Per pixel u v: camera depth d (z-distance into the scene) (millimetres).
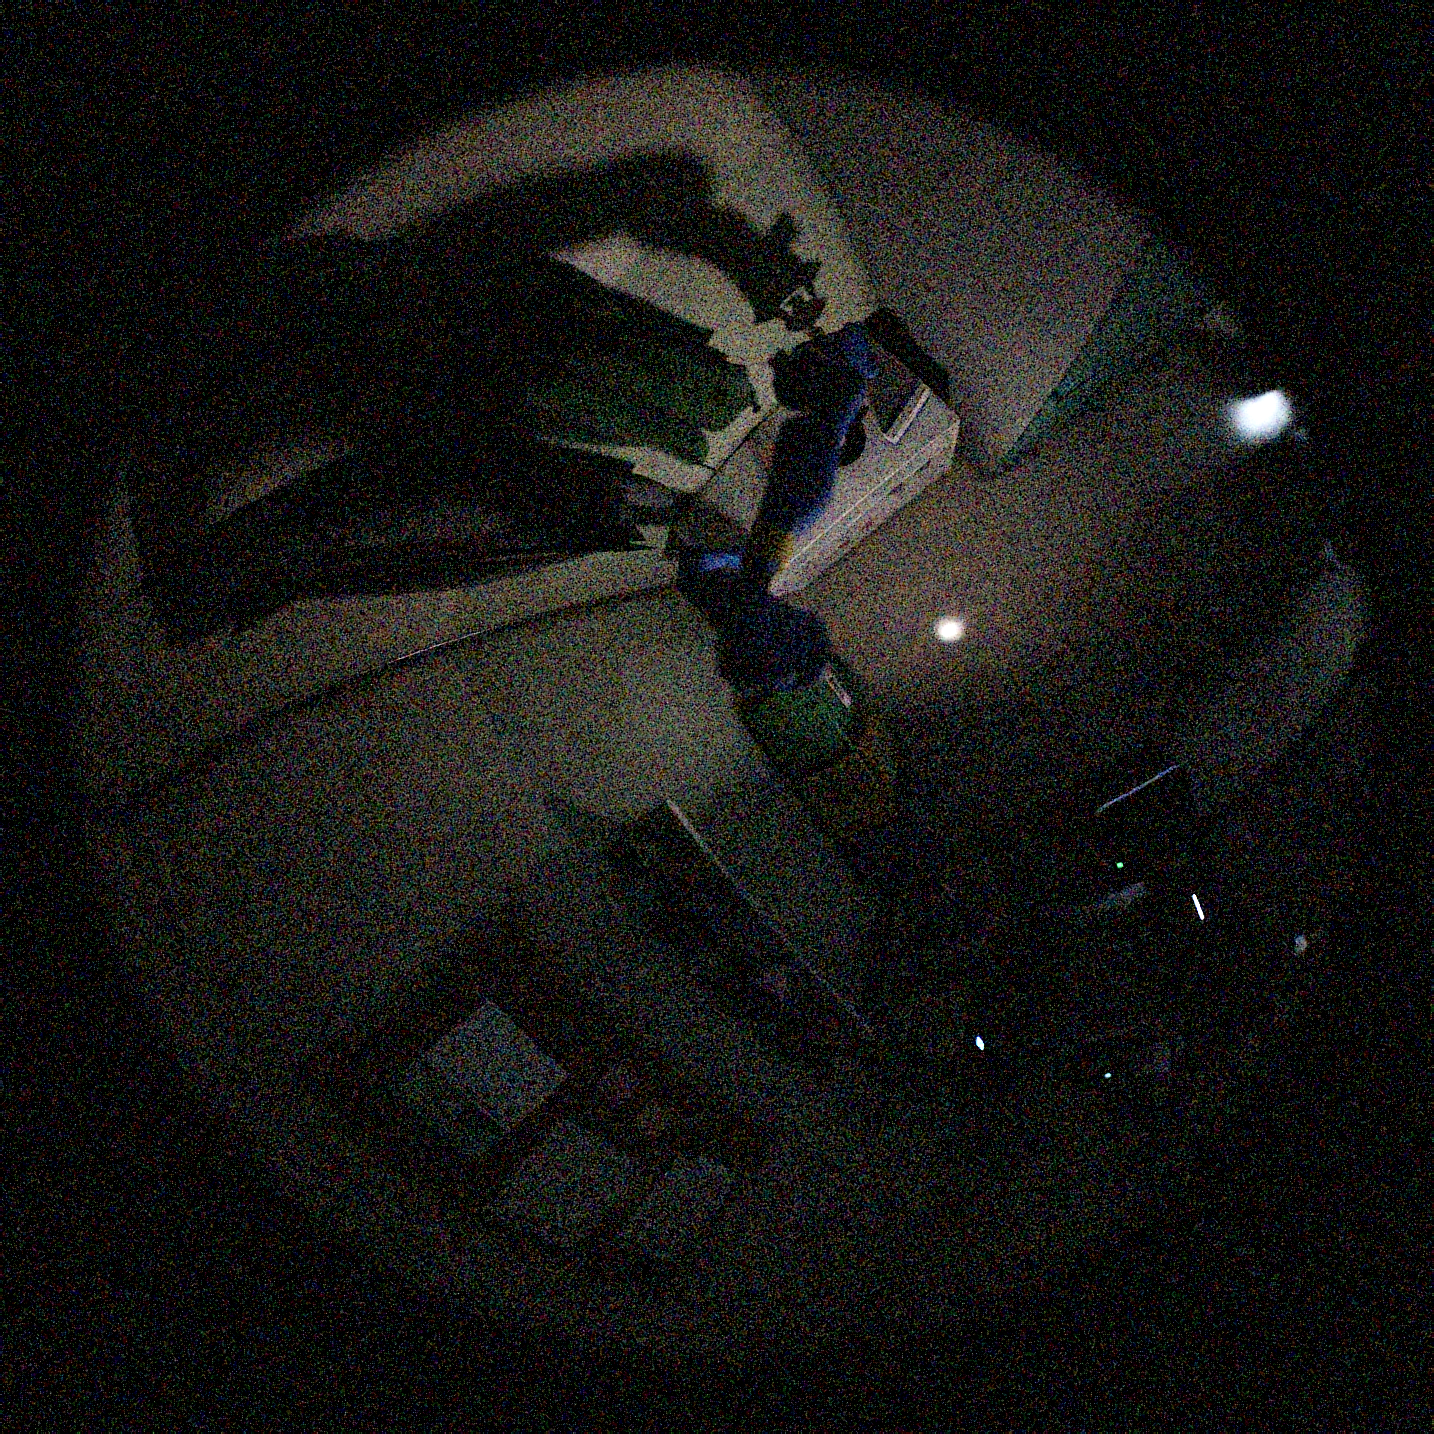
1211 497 517
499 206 108
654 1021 688
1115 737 1090
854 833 1321
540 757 847
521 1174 307
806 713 1239
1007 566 1134
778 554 351
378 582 356
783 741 1321
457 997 471
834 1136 716
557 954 650
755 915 784
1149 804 841
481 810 697
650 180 147
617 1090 529
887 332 646
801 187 196
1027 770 1345
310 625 402
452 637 780
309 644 425
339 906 415
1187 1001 288
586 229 191
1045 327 207
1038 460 916
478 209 98
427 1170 211
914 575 1325
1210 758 815
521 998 545
